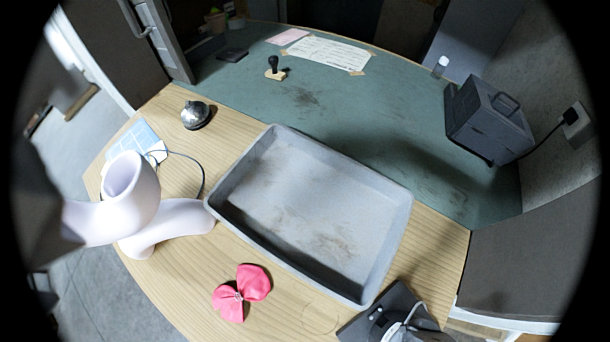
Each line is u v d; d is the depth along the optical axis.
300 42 0.634
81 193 1.271
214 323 0.228
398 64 0.580
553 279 0.081
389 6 1.420
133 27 0.290
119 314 0.806
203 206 0.286
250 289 0.245
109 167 0.140
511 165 0.380
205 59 0.592
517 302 0.117
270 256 0.248
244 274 0.262
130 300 0.884
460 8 0.587
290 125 0.419
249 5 2.318
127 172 0.169
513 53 0.474
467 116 0.320
